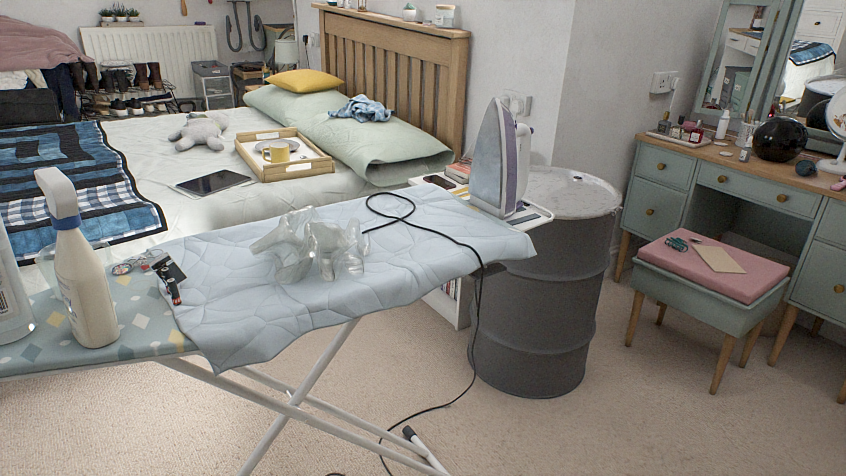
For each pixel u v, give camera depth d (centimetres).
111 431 183.7
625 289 274.5
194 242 116.4
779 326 241.0
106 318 84.5
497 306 194.6
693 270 199.4
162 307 95.7
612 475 175.1
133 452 176.4
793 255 248.1
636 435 190.2
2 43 384.9
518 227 135.0
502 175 131.9
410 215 133.0
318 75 318.1
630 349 232.0
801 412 203.8
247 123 310.8
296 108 297.4
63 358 83.6
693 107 271.4
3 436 181.0
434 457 175.2
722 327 197.0
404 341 230.8
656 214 249.5
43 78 405.4
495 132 129.6
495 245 119.7
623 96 237.5
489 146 132.4
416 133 258.5
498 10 232.1
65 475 168.5
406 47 279.7
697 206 240.9
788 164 215.9
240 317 93.4
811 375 222.5
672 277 204.5
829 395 212.6
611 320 250.2
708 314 199.6
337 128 260.7
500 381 205.5
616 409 200.7
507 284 188.3
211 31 488.4
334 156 258.9
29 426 184.8
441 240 121.8
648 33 230.8
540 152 230.4
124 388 201.3
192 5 482.1
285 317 94.1
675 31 240.7
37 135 273.0
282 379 207.9
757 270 201.3
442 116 269.9
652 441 188.1
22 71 398.5
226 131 295.5
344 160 248.1
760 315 200.1
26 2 420.2
